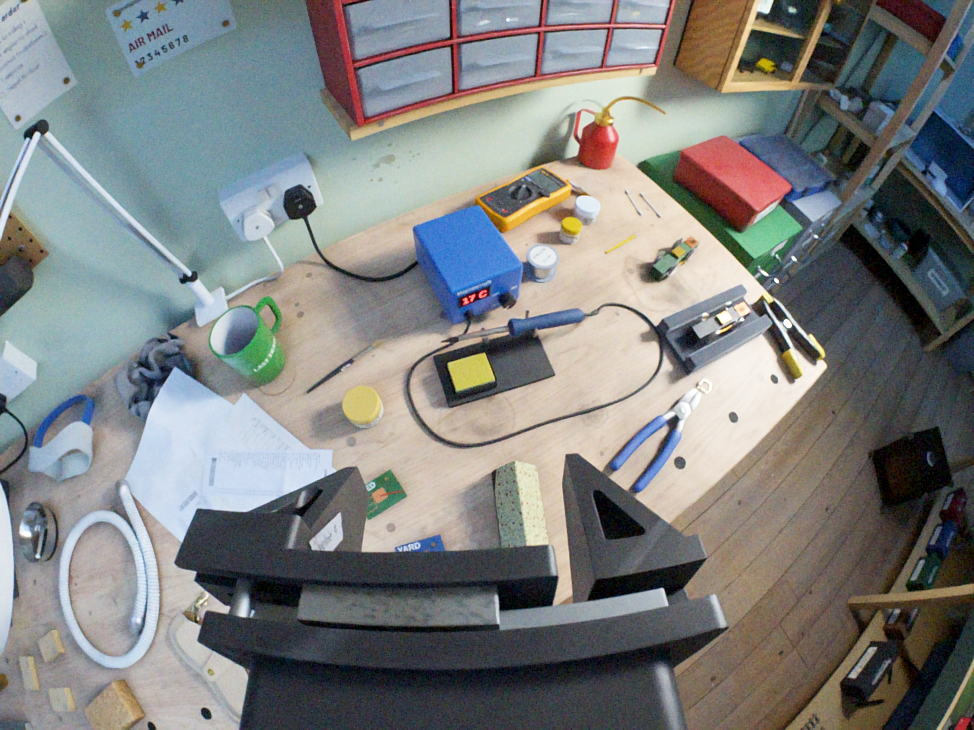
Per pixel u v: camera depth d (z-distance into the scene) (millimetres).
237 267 621
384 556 75
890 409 1467
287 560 73
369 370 550
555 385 542
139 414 490
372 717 51
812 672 961
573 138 794
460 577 71
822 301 1769
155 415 484
